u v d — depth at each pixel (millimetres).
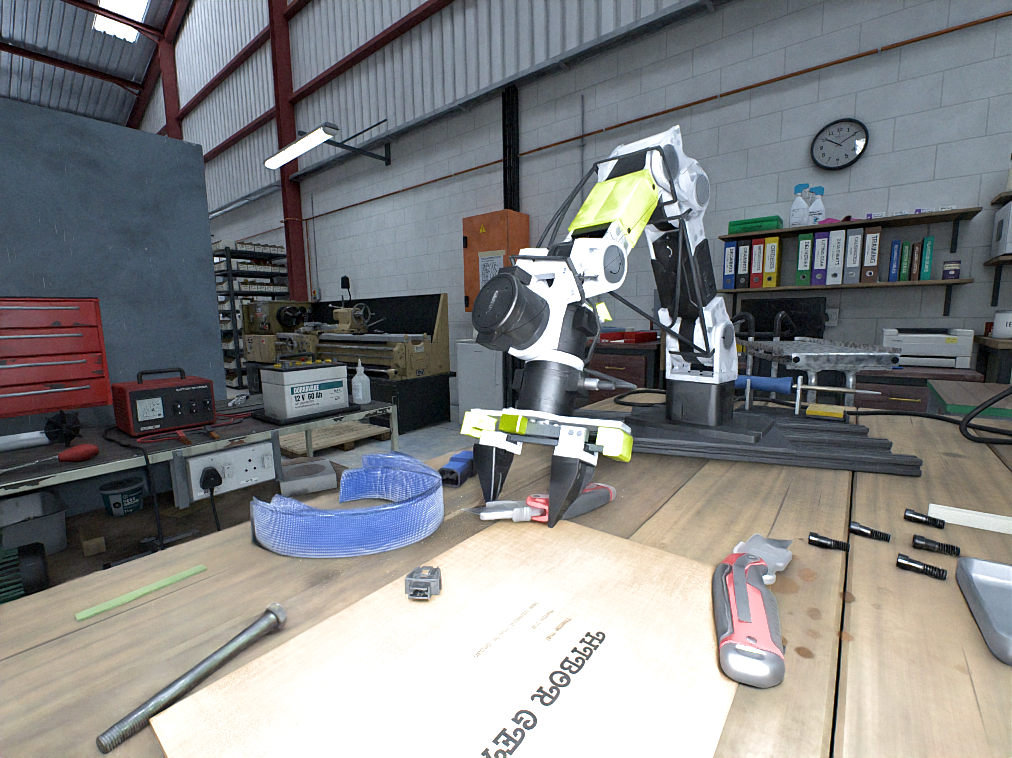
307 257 7066
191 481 1254
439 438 3901
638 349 2853
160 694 214
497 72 4421
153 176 1762
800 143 2941
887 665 235
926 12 2492
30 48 9288
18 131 1467
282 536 355
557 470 374
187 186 1854
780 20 2923
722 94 3156
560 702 212
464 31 4652
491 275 4294
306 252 7068
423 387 4207
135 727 201
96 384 1495
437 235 5180
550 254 452
